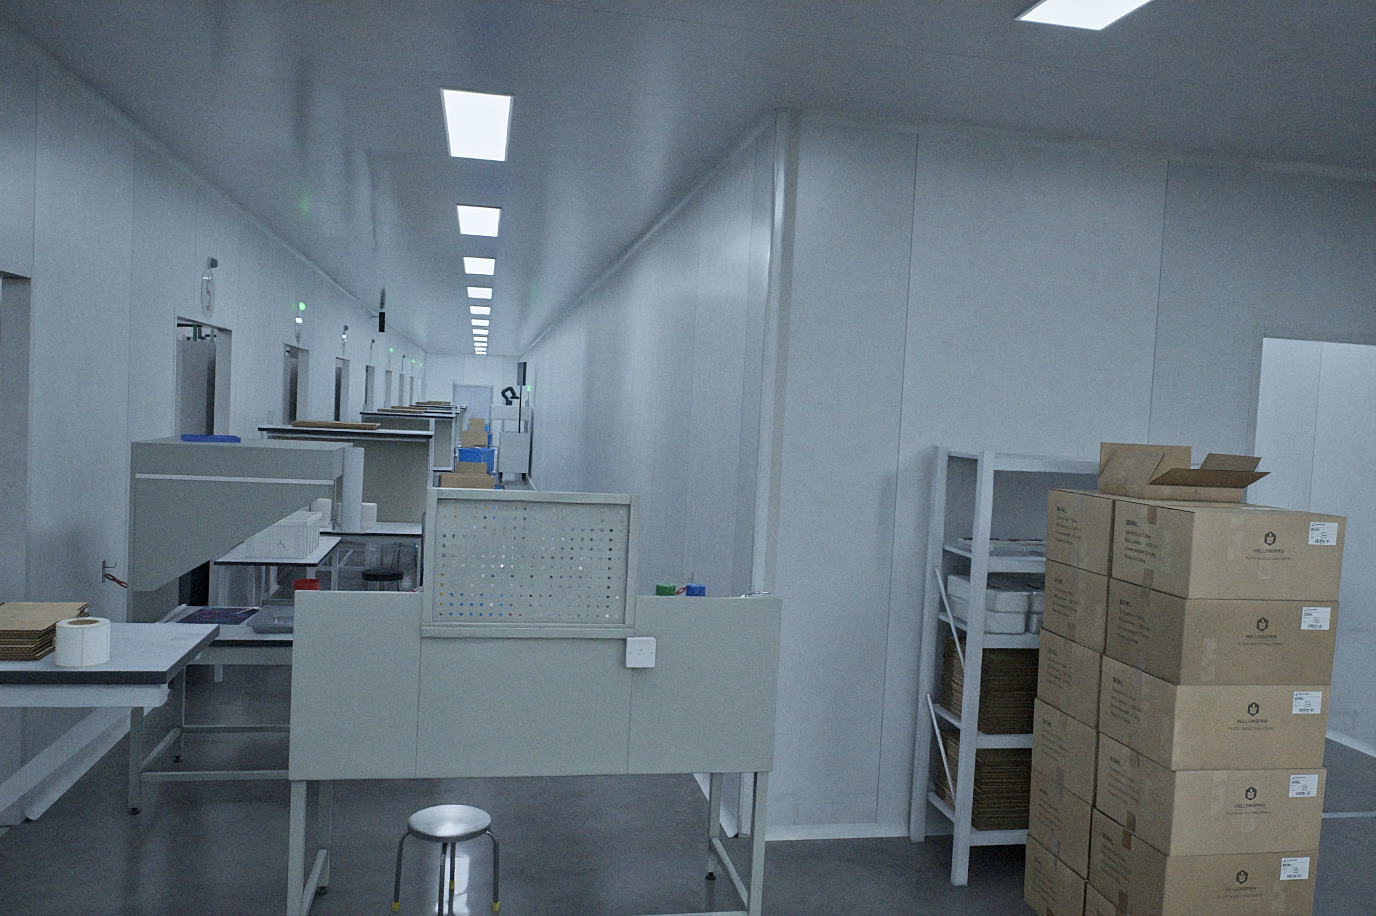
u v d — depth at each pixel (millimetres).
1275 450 7102
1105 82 3861
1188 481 3647
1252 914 3329
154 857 4072
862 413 4549
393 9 3491
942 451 4507
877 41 3558
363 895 3853
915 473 4612
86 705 1661
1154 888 3307
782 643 4539
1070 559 3845
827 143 4452
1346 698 6443
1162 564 3342
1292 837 3340
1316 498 6738
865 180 4493
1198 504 3540
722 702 3409
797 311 4468
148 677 1665
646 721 3365
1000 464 4116
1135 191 4736
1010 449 4691
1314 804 3347
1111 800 3552
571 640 3304
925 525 4634
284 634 4625
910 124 4502
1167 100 4034
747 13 3366
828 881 4164
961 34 3453
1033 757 4036
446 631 3217
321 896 3829
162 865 4008
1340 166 4880
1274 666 3289
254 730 5159
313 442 5046
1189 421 4854
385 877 4004
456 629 3222
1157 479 3609
